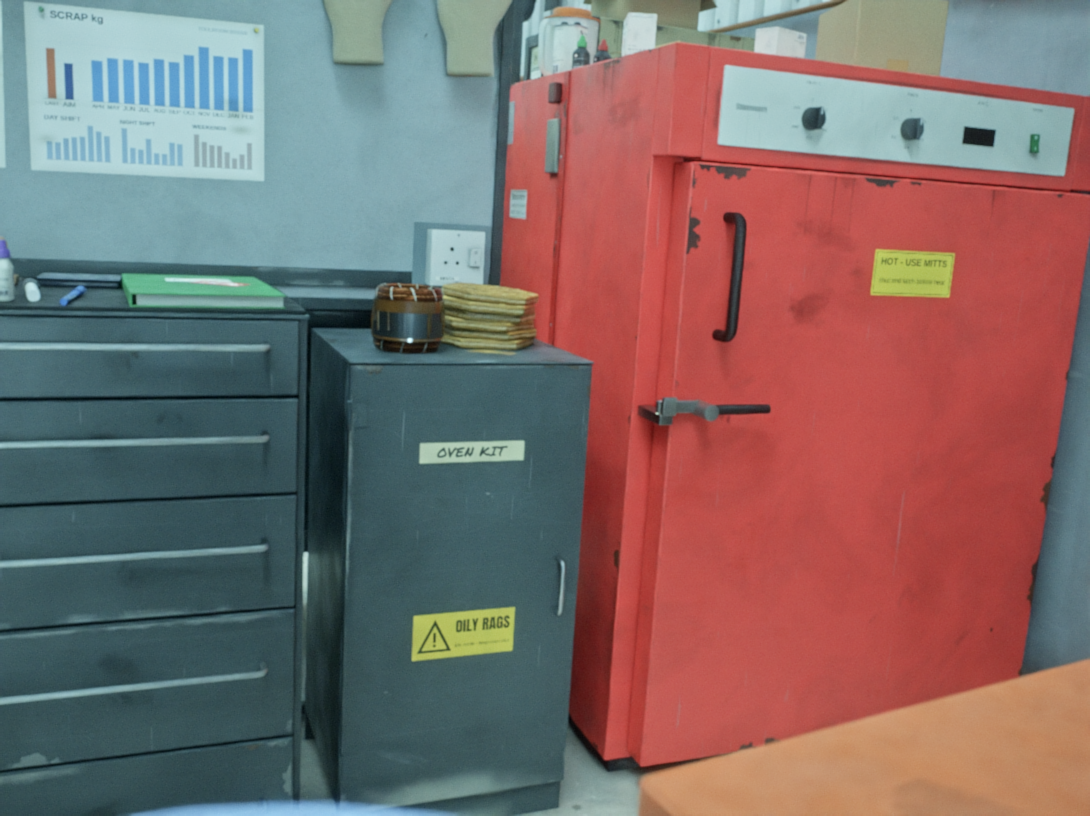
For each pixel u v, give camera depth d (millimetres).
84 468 1427
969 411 2218
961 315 2158
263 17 1996
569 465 1877
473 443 1801
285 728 1609
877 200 2025
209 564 1515
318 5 2027
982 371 2209
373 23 2010
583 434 1875
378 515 1765
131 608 1487
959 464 2237
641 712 2084
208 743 1569
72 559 1410
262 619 1561
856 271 2041
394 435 1747
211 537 1508
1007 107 2102
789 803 489
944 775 523
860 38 2234
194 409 1464
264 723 1595
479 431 1802
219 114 2001
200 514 1496
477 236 2179
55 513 1425
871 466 2151
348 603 1777
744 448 2028
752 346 1988
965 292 2150
